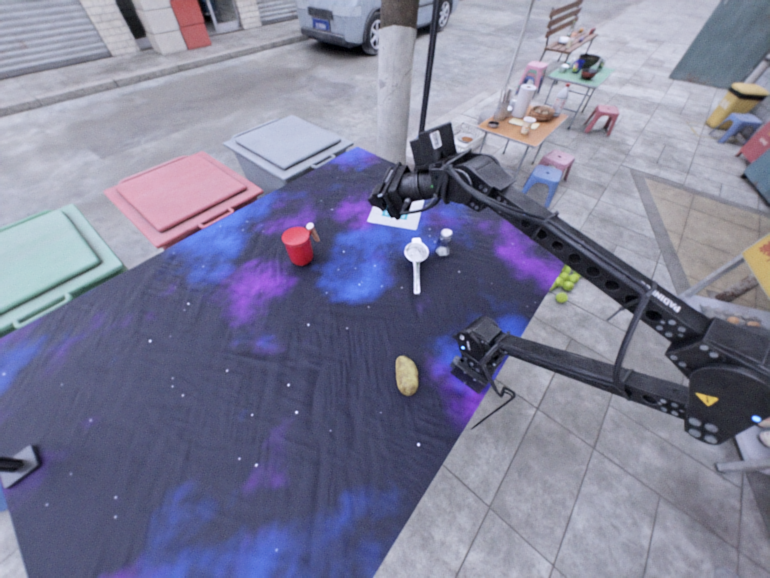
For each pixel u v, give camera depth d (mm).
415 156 501
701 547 1209
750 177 2829
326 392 736
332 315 879
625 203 2676
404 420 696
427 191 523
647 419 1518
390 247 1062
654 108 4031
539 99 4218
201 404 717
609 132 3466
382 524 576
